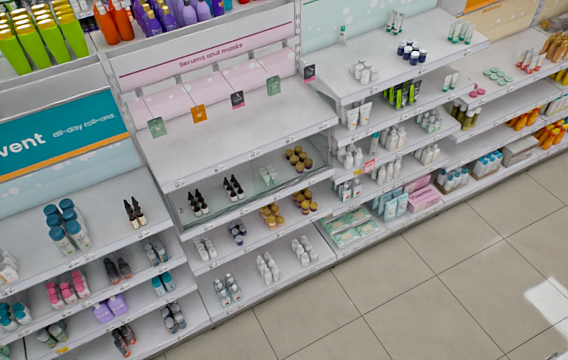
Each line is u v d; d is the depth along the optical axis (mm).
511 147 3378
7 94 1804
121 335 2626
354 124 2346
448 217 3427
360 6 2337
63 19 1979
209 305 2853
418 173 2973
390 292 3056
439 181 3326
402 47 2284
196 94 2217
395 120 2448
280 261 3030
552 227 3330
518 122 3256
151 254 2263
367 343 2844
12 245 2075
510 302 2977
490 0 2533
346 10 2311
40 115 1748
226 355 2838
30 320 2176
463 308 2963
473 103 2711
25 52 2093
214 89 2247
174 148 2109
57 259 2015
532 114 3272
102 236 2082
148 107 2139
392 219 3208
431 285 3077
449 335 2855
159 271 2352
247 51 2183
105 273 2275
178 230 2266
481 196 3540
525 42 3060
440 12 2563
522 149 3368
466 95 2746
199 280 2969
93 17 4289
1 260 1911
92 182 2280
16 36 1989
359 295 3052
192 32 2067
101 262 2375
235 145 2104
